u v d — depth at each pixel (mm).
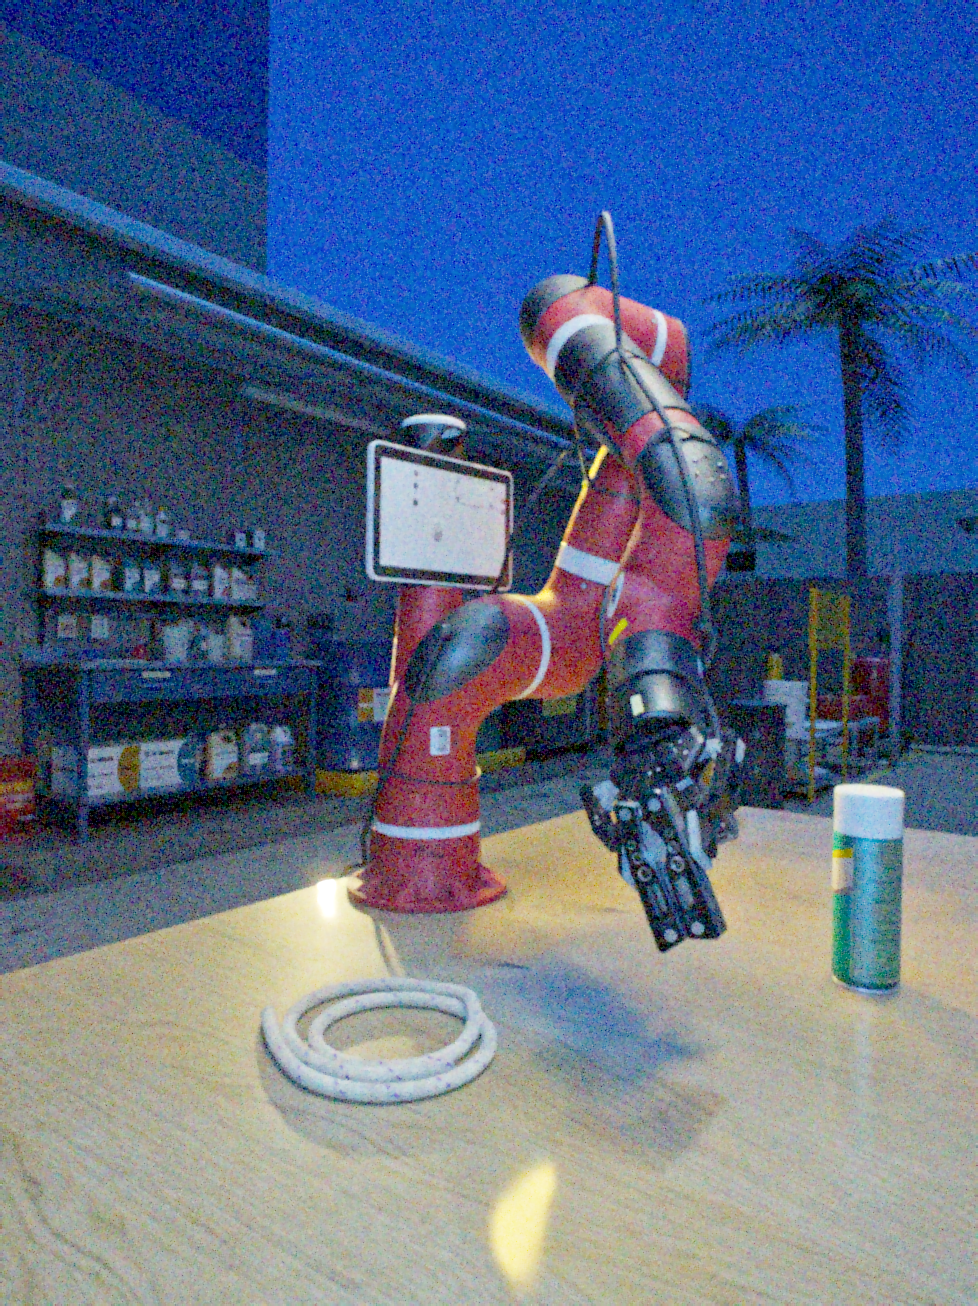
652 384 802
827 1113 592
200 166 16368
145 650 5010
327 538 6451
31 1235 460
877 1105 603
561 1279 434
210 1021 720
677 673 703
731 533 727
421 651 1024
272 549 6037
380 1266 441
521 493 7816
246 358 5030
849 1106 601
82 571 4701
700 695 715
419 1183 509
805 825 1546
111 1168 519
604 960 872
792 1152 546
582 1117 582
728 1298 423
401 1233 466
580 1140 555
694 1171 524
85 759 4297
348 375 4980
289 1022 694
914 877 1205
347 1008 731
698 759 641
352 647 5793
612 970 846
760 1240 464
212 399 5590
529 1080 631
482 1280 432
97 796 4490
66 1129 559
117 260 5068
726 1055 673
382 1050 673
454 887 1045
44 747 4753
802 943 930
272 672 5240
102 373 4984
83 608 4940
